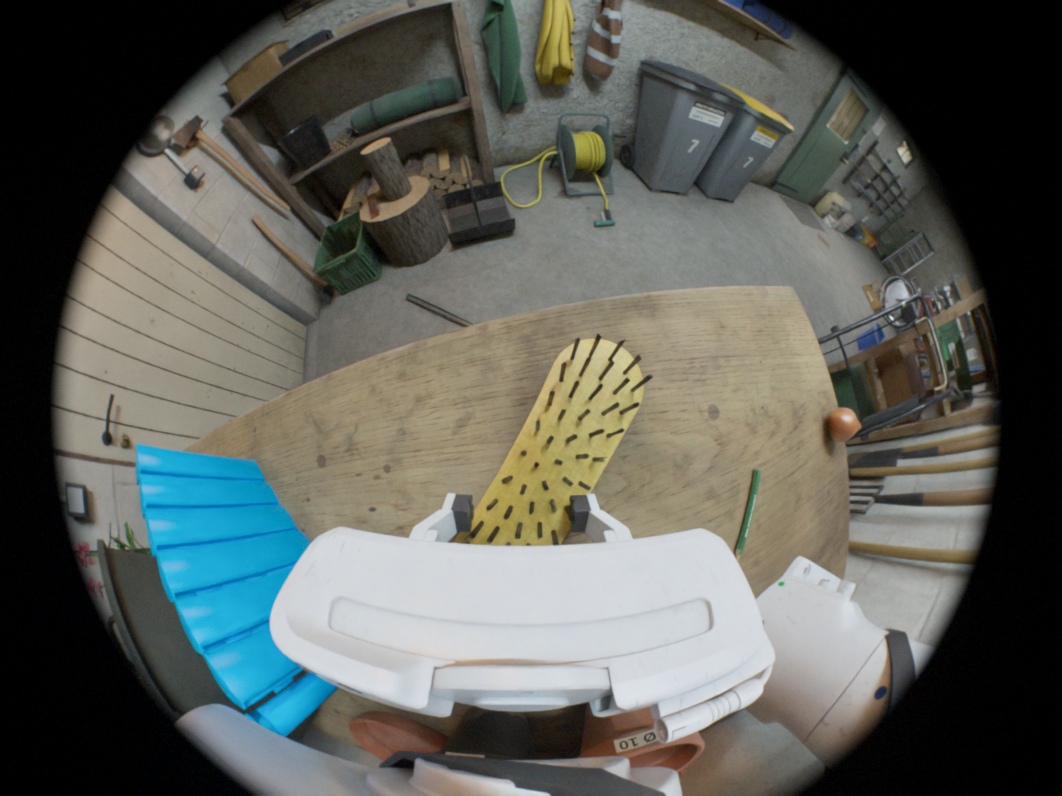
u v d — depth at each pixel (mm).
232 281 607
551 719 137
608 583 85
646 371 193
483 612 74
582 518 140
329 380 206
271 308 892
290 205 838
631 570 90
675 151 901
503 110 908
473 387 197
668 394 189
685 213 1242
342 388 203
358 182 1035
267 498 173
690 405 187
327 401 202
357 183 1037
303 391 206
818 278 1142
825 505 157
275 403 206
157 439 264
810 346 190
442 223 1138
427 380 200
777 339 193
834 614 67
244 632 57
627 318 202
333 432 196
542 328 203
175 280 292
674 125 721
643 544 102
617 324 201
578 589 84
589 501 145
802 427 176
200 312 455
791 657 71
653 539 105
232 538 105
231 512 119
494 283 1172
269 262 775
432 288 1187
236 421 207
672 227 1215
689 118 642
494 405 194
